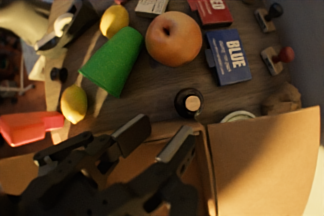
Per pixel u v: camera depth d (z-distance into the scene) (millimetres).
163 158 71
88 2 210
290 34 209
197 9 220
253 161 98
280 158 84
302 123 72
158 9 218
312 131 66
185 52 174
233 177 110
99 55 175
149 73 242
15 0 189
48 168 66
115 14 195
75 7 203
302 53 191
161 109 241
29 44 390
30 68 402
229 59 216
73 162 60
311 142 67
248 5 236
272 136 88
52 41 214
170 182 61
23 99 1201
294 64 225
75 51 249
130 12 245
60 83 246
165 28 170
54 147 77
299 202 67
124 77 202
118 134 94
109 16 194
